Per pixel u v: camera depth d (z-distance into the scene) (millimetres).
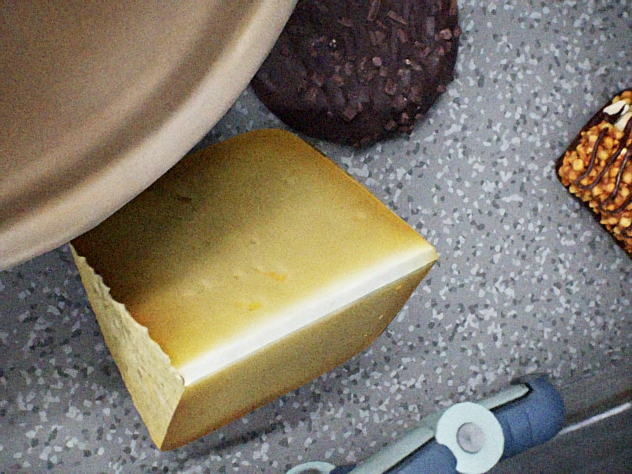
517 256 510
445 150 494
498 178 504
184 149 317
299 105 456
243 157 432
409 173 488
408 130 475
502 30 501
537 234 513
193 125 317
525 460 463
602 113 514
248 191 416
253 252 390
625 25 526
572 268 521
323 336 398
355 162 478
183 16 349
